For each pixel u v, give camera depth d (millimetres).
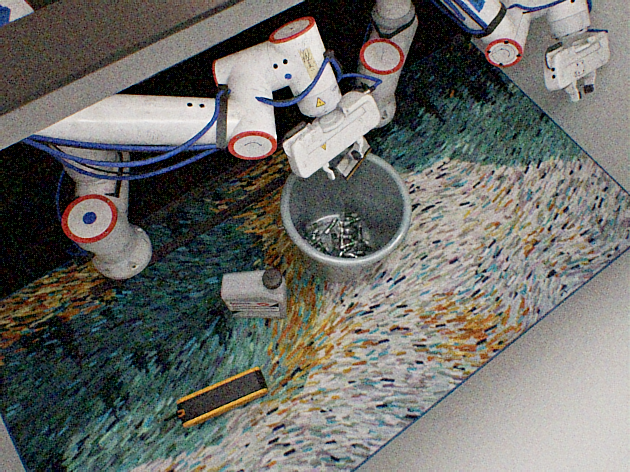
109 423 1101
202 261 1255
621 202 1365
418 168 1383
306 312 1214
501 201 1353
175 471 1069
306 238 1264
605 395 457
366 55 1227
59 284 1218
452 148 1413
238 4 175
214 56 2505
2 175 1581
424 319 1218
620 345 568
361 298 1233
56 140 682
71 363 1147
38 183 2194
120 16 169
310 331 1196
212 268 1249
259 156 798
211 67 2477
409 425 1122
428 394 1150
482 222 1326
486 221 1328
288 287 1237
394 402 1140
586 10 1011
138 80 175
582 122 1378
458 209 1339
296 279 1246
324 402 1135
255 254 1267
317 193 1200
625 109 1246
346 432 1112
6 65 159
